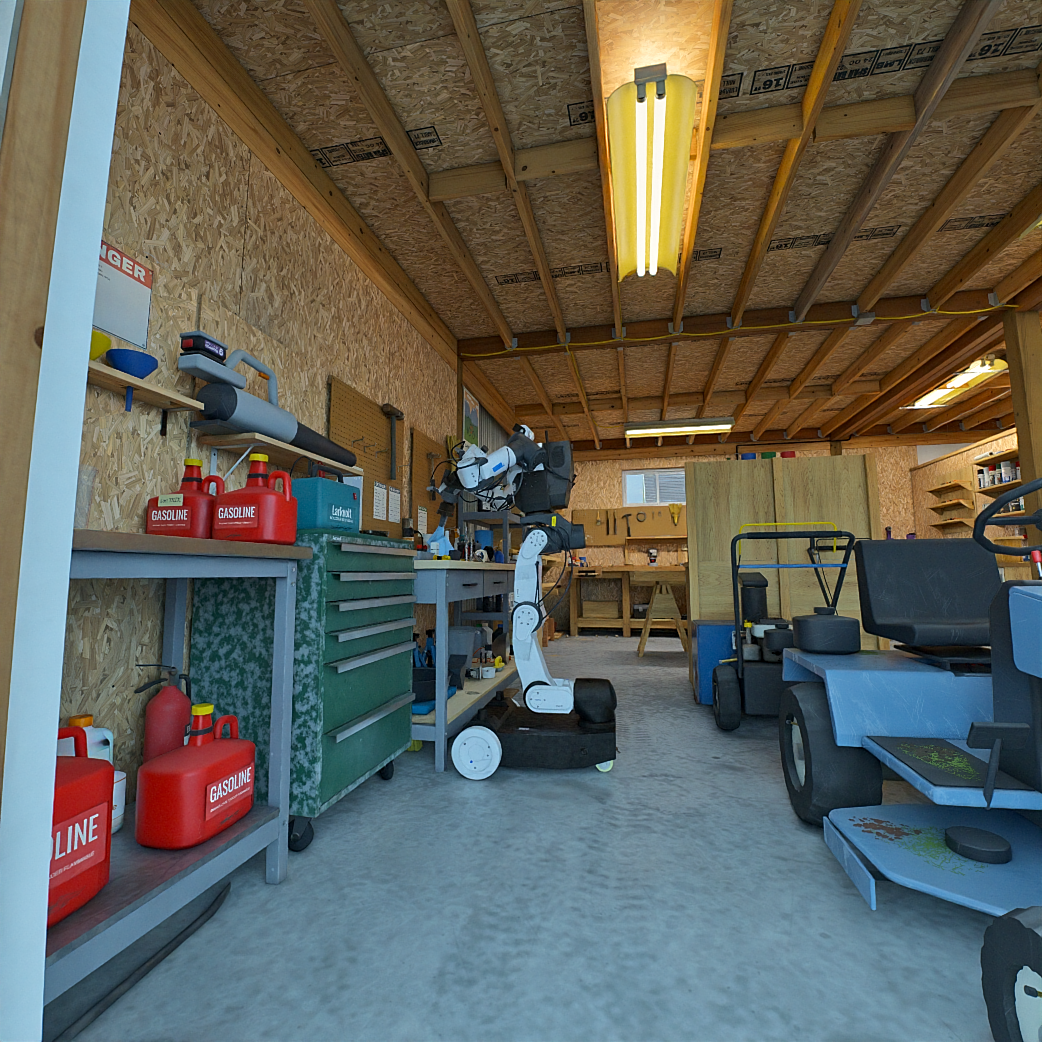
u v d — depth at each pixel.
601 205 2.809
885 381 5.252
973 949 1.127
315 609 1.598
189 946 1.161
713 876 1.439
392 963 1.118
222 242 1.885
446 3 1.657
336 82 2.077
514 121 2.274
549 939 1.194
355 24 1.850
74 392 0.584
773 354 4.519
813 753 1.595
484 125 2.294
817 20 1.832
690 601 3.778
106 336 1.309
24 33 0.322
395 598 2.007
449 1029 0.950
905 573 1.856
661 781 2.113
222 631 1.661
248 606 1.650
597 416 6.649
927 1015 0.958
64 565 0.568
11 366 0.315
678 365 5.010
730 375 5.266
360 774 1.782
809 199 2.752
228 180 1.917
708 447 7.494
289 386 2.226
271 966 1.105
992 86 2.007
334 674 1.651
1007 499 1.253
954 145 2.376
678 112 1.991
